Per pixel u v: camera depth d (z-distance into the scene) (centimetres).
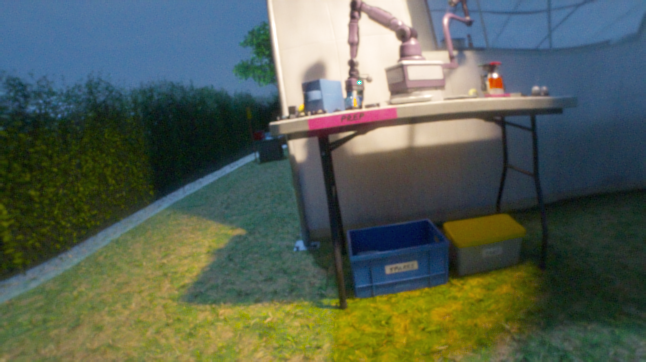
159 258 201.3
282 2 162.2
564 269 107.3
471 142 173.6
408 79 118.1
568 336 73.1
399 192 183.5
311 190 186.9
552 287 98.8
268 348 102.5
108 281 167.1
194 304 137.3
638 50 150.7
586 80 156.1
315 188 186.5
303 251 185.3
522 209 180.7
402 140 176.6
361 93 149.3
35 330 118.2
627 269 98.6
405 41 122.0
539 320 83.3
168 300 142.1
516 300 97.3
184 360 96.1
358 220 189.1
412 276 124.1
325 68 170.2
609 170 168.0
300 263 168.0
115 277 169.9
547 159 170.9
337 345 100.1
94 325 117.3
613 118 160.0
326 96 128.7
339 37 165.5
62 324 119.6
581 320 79.1
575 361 66.9
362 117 101.2
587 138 164.5
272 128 105.2
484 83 132.0
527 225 160.0
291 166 181.5
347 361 91.2
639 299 84.4
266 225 244.3
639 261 102.4
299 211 187.1
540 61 156.4
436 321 102.2
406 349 91.5
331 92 132.4
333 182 152.4
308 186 186.5
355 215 188.5
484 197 180.4
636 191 171.5
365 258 122.0
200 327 118.0
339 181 184.5
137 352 99.1
